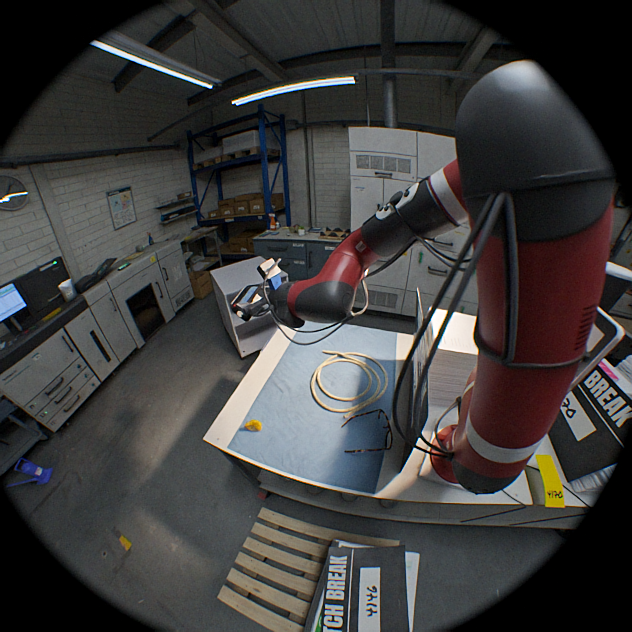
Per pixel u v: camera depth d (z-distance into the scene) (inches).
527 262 3.29
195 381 74.98
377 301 97.21
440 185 8.90
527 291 3.50
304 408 27.96
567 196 2.01
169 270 100.15
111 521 28.30
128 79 50.63
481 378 6.00
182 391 70.75
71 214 62.84
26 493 25.56
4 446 30.80
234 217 144.17
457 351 20.07
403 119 95.22
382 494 17.26
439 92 73.84
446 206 9.28
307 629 12.43
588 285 2.30
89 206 71.12
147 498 36.48
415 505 31.23
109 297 68.45
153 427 56.76
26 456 33.94
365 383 30.64
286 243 95.40
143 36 34.70
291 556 26.32
